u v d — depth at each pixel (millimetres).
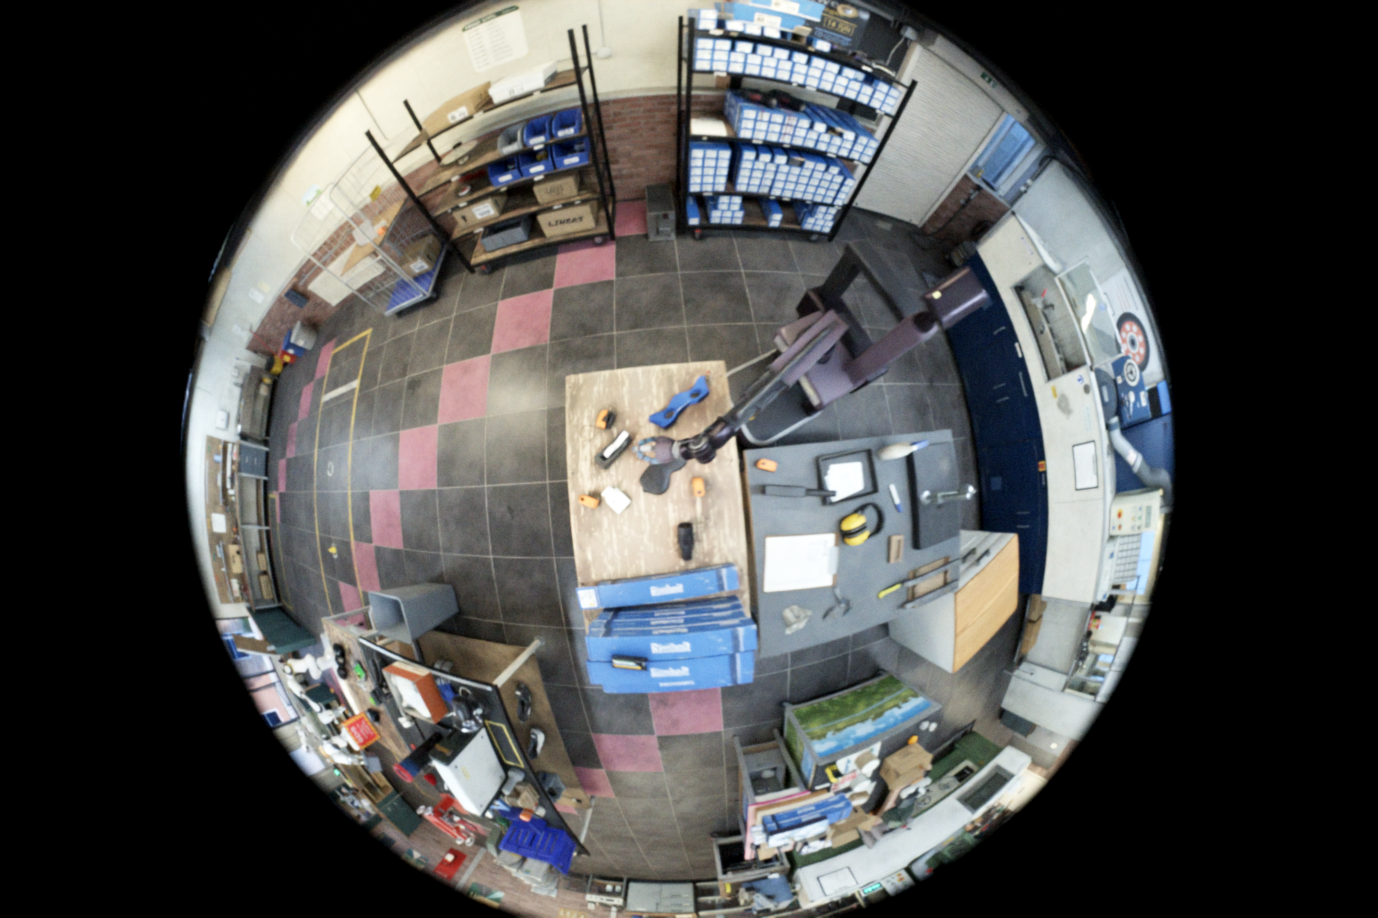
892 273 812
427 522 1858
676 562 1112
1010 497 1527
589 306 2126
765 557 1105
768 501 1140
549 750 1427
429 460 1932
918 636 1408
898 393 2065
